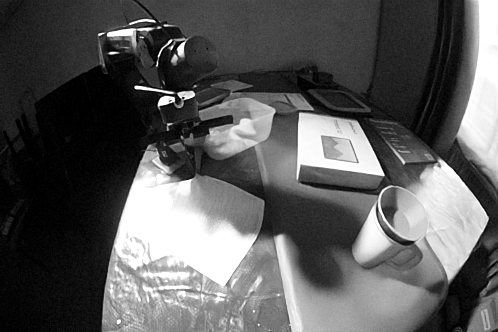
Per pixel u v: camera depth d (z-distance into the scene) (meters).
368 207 0.313
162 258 0.266
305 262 0.250
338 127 0.456
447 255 0.180
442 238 0.212
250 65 1.281
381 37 1.042
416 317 0.124
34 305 0.432
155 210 0.345
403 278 0.185
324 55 1.238
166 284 0.231
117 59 0.329
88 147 1.134
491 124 0.286
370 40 1.107
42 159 0.782
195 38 0.200
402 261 0.211
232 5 0.947
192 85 0.272
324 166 0.339
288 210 0.330
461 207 0.245
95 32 0.843
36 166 0.800
